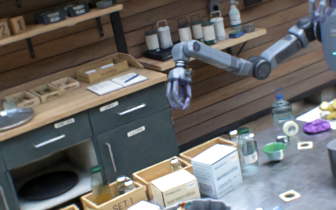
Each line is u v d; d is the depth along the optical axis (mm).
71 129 3414
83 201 2201
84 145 3647
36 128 3311
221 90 4630
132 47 4197
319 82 5123
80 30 3986
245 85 4737
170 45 4173
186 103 2910
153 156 3712
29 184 3752
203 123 4599
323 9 2299
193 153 2420
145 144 3670
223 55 3021
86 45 4045
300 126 2574
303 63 4997
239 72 3087
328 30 3127
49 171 3898
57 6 3884
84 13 3777
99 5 3802
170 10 4298
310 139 2434
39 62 3884
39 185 3710
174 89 2883
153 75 3674
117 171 3604
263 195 2088
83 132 3454
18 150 3281
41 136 3333
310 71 5050
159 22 4287
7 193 3289
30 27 3704
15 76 3822
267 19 4739
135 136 3626
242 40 4199
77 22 3700
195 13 4403
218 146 2211
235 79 4681
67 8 3739
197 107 4546
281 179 2170
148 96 3626
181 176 2125
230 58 3048
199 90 4532
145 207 2055
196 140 4589
